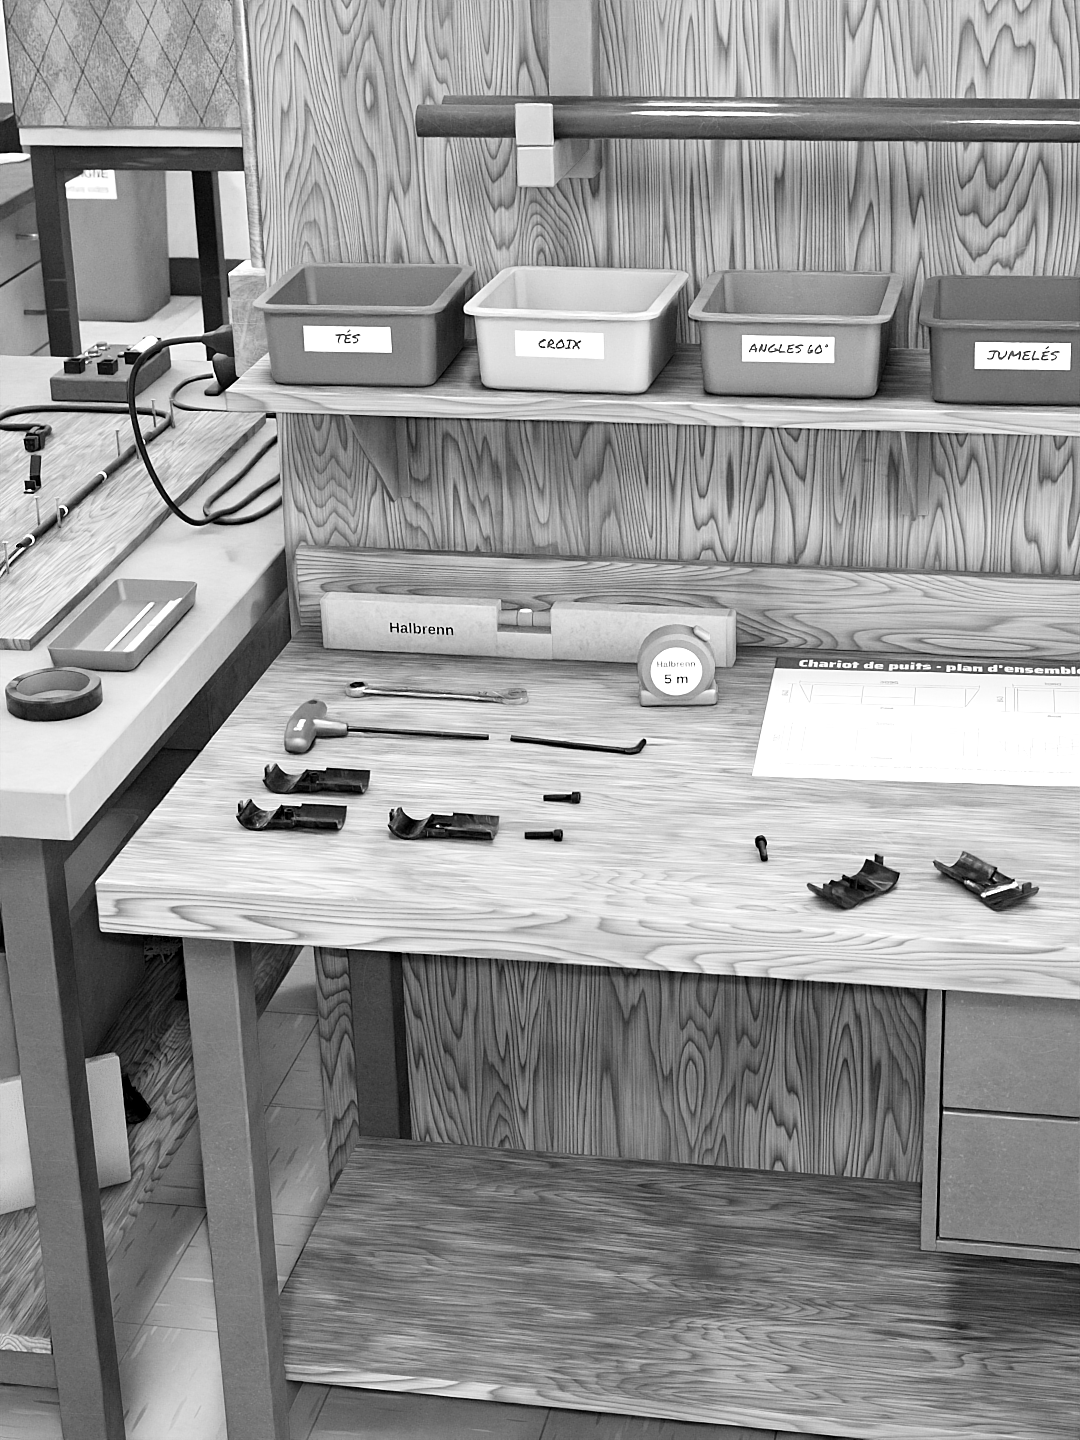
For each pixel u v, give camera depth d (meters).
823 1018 2.818
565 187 2.542
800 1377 2.456
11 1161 2.724
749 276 2.505
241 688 3.181
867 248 2.507
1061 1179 2.171
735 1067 2.861
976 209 2.473
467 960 2.877
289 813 2.297
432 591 2.694
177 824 2.311
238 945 2.281
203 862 2.241
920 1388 2.435
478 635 2.638
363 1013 2.804
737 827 2.271
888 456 2.577
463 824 2.282
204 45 4.331
